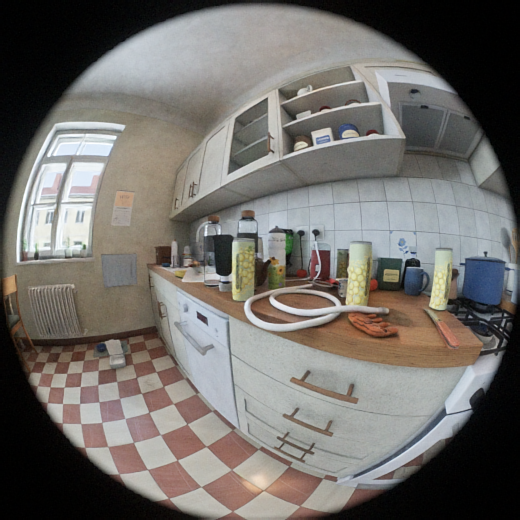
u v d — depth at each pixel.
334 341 0.198
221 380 0.469
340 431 0.167
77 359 0.446
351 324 0.221
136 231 1.313
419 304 0.241
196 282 0.580
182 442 0.322
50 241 0.436
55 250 0.513
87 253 0.900
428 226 0.380
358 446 0.116
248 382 0.365
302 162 0.561
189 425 0.464
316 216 0.784
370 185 0.563
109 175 0.901
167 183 1.522
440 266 0.177
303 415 0.240
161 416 0.457
